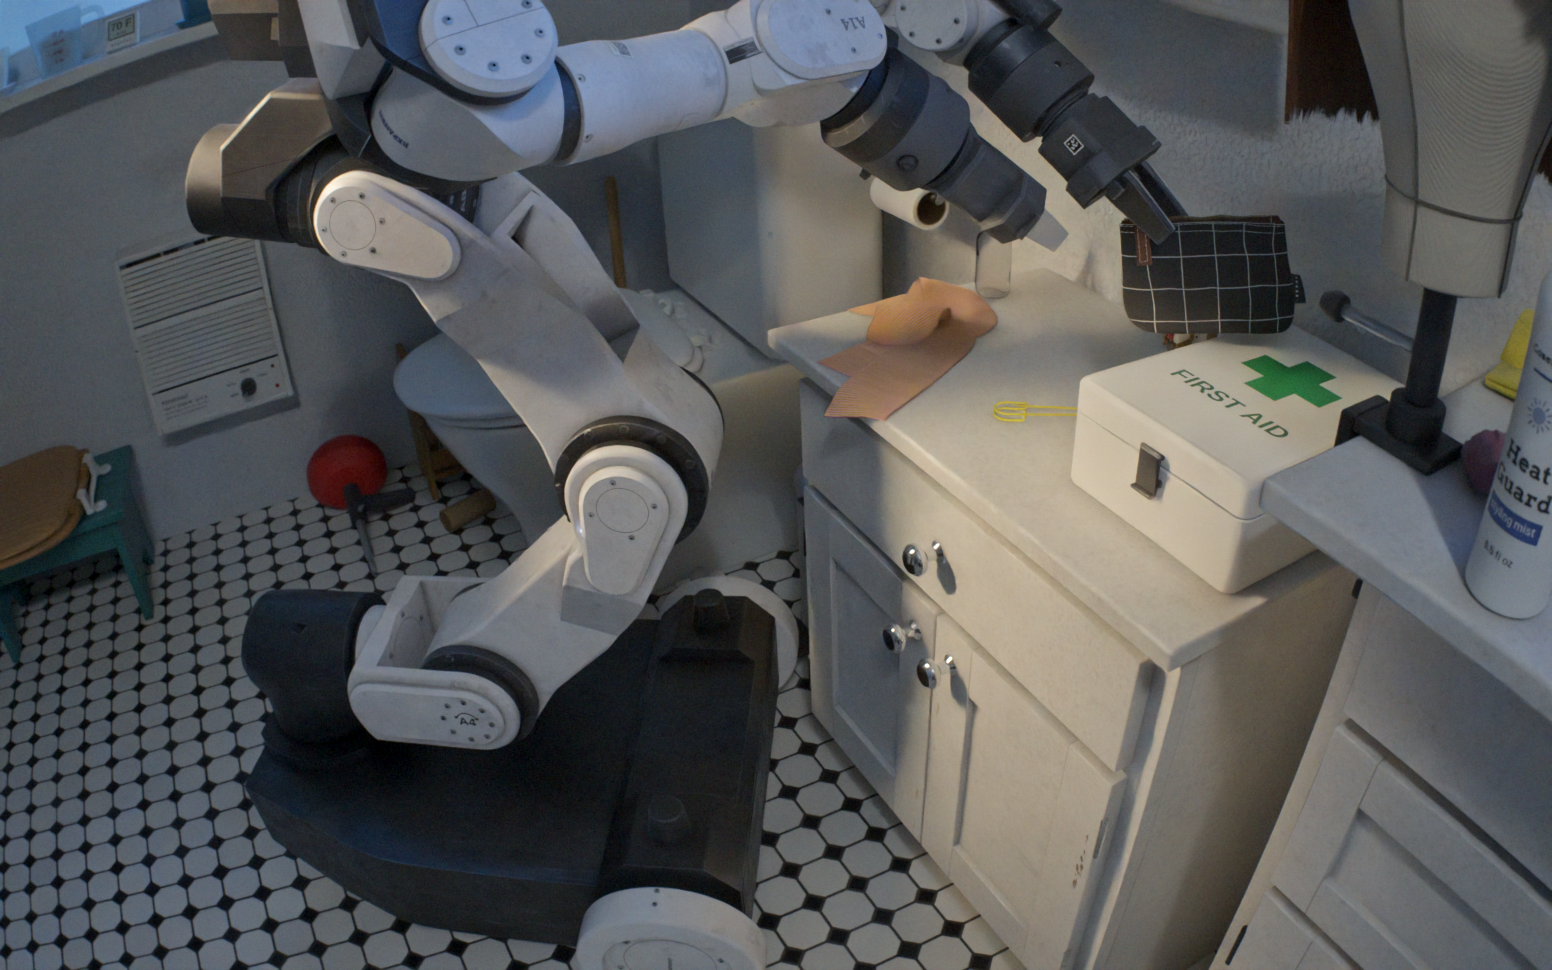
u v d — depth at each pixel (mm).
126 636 1700
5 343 1617
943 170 778
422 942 1197
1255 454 730
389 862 1109
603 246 2169
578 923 1131
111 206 1631
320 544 1943
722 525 1797
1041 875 987
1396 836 555
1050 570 809
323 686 1176
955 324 1142
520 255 909
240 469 1999
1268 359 858
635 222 2177
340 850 1145
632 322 1040
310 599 1212
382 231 866
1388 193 496
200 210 893
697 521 1026
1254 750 887
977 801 1069
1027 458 919
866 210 1525
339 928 1204
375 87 598
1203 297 863
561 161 617
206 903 1213
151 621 1740
